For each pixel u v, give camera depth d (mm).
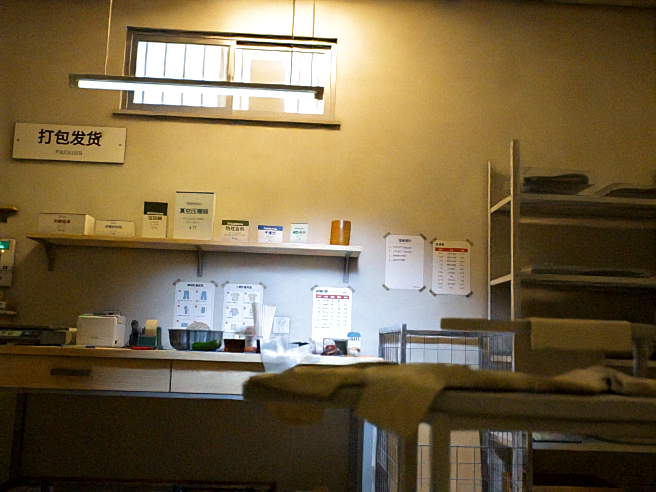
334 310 3721
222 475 3565
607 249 3852
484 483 3629
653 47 4048
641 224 3884
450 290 3770
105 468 3540
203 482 3421
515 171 3423
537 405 1194
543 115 3949
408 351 3710
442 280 3776
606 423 1217
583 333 1565
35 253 3682
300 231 3603
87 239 3471
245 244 3507
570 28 4038
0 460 3519
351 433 3547
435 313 3748
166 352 2909
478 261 3803
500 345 3741
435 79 3947
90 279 3677
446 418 1201
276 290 3721
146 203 3583
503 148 3907
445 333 3662
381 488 3388
